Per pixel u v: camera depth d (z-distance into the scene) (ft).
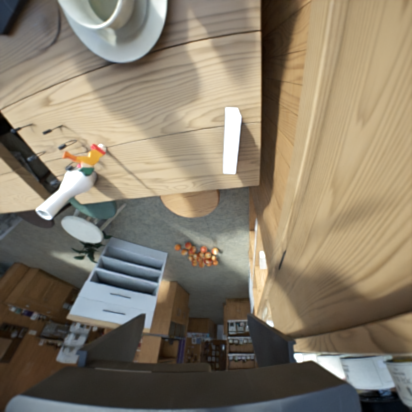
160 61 0.636
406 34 0.181
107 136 0.879
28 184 1.154
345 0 0.264
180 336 8.595
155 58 0.627
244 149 0.941
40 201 1.289
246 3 0.498
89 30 0.509
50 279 10.336
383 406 0.281
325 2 0.283
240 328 10.868
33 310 8.765
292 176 0.675
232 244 6.102
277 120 1.025
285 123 0.884
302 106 0.494
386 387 0.300
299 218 0.738
